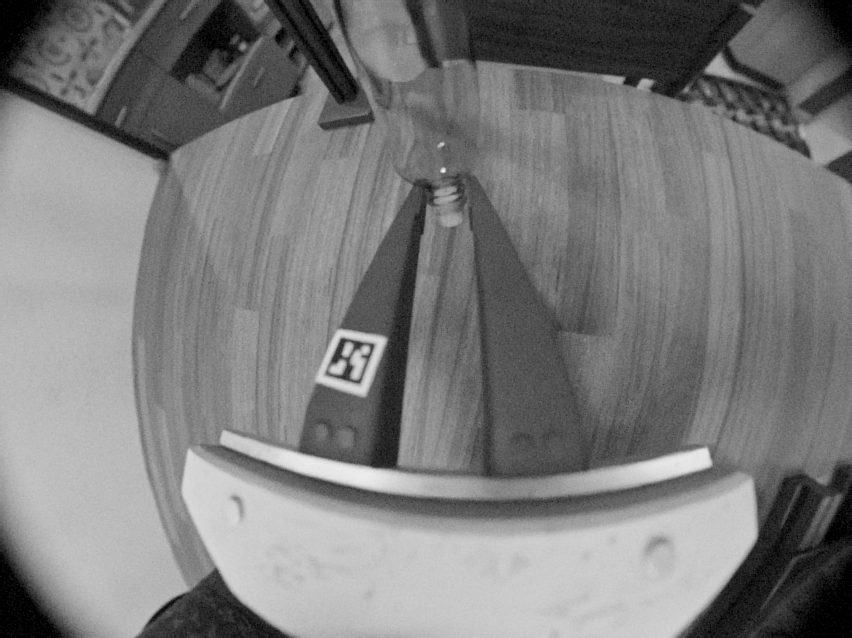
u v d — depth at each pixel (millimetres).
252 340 192
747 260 108
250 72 743
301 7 82
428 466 155
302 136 192
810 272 87
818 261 84
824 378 77
